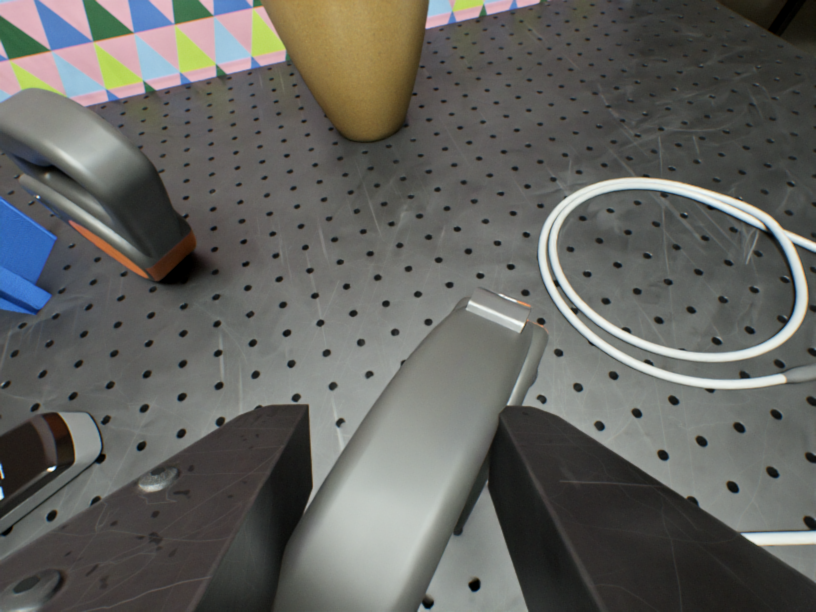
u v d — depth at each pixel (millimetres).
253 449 73
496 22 464
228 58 433
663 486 65
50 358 263
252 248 302
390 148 354
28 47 376
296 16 248
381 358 246
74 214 218
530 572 66
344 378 240
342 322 262
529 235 292
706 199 289
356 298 271
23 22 360
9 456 208
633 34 428
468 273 275
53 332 274
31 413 243
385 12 249
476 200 314
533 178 321
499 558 187
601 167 322
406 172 336
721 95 360
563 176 320
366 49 266
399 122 355
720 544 53
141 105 423
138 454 225
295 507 82
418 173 334
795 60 381
